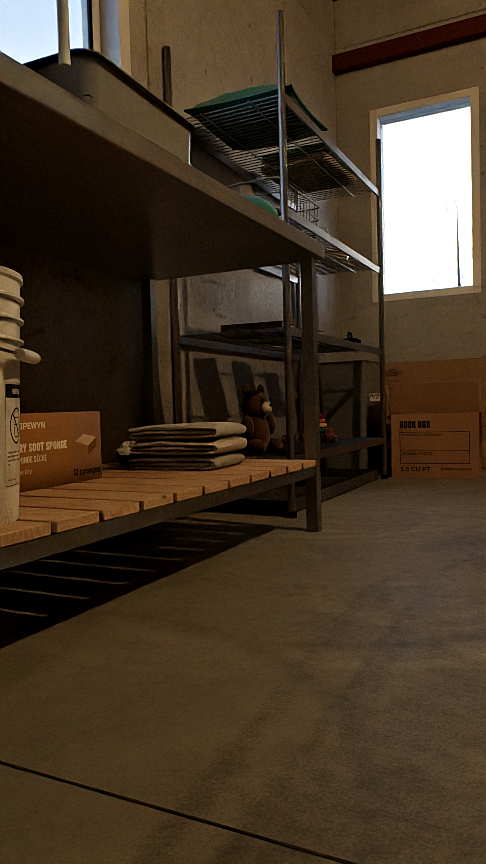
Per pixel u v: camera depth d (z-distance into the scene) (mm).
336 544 1747
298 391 3395
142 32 2205
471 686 856
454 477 3180
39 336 1774
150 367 2150
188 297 2455
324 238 2469
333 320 3912
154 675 921
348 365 3395
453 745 711
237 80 2821
